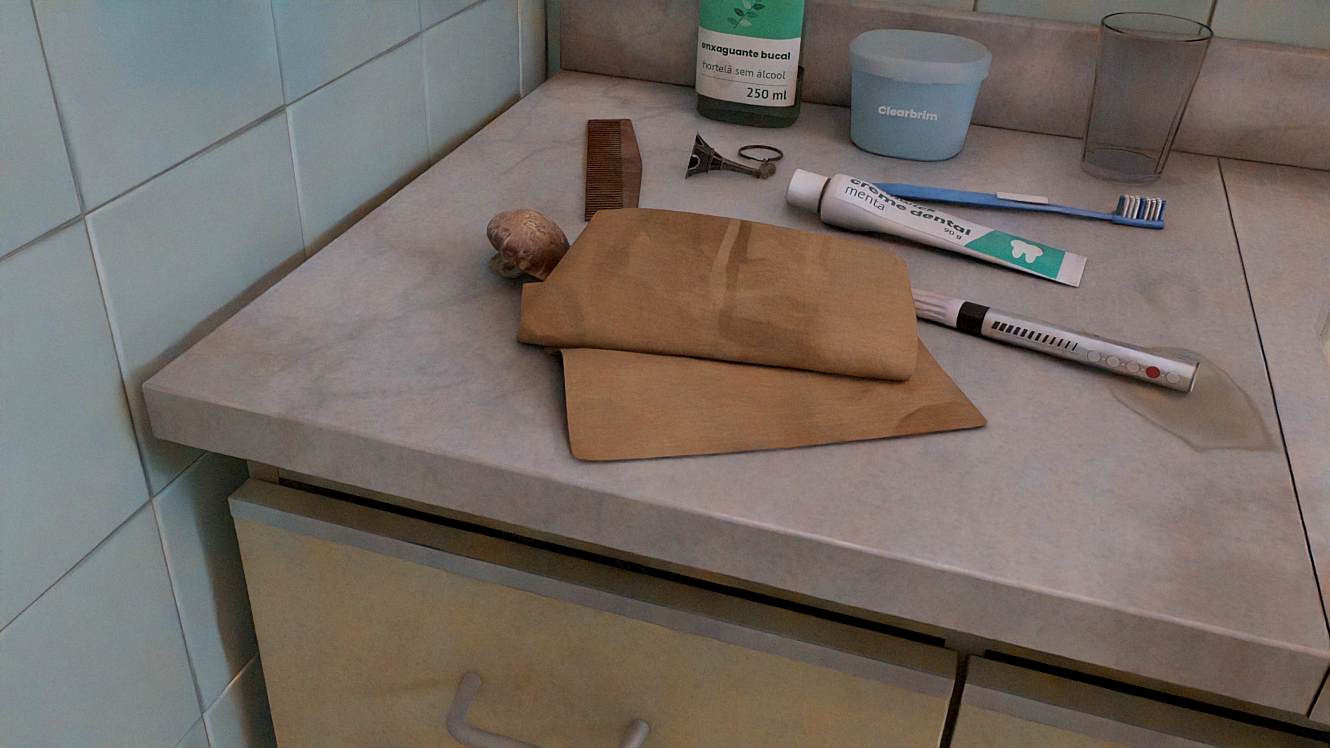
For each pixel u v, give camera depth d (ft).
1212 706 3.352
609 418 1.639
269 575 1.999
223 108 1.887
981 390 1.776
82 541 1.767
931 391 1.758
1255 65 2.535
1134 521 1.517
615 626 1.797
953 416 1.699
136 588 1.910
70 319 1.656
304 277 2.020
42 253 1.584
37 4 1.500
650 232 1.814
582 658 1.856
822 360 1.740
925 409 1.715
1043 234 2.267
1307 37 2.542
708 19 2.633
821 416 1.691
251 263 2.039
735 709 1.804
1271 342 1.931
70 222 1.630
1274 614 1.376
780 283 1.714
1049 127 2.733
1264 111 2.574
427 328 1.884
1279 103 2.556
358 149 2.305
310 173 2.160
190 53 1.788
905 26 2.723
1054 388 1.788
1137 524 1.511
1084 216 2.328
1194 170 2.579
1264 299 2.062
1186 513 1.534
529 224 1.966
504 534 2.727
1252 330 1.964
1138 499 1.557
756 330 1.727
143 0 1.673
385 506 2.256
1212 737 1.564
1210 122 2.619
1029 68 2.683
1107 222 2.325
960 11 2.713
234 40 1.882
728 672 1.769
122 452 1.814
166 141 1.774
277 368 1.767
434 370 1.776
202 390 1.709
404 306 1.943
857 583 1.482
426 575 1.875
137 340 1.797
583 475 1.563
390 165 2.437
